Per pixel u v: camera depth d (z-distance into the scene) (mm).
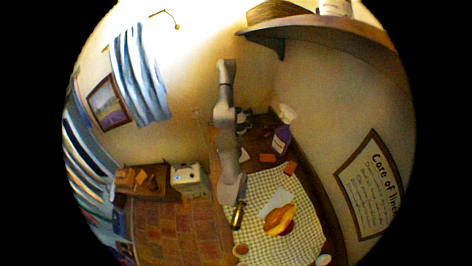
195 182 930
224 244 314
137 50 257
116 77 273
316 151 483
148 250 503
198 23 410
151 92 415
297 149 604
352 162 261
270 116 907
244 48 581
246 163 617
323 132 423
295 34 222
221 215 418
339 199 307
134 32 188
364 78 166
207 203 1184
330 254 163
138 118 467
